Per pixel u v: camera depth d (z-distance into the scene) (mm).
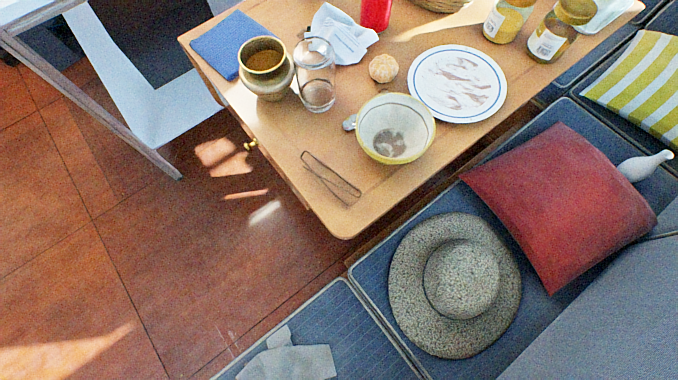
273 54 612
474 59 626
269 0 736
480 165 812
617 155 859
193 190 1354
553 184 730
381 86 631
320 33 646
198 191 1351
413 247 777
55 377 1111
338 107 617
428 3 677
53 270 1252
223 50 672
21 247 1293
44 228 1320
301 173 568
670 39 877
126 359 1122
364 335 722
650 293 548
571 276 690
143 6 1094
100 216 1328
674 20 932
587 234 681
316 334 726
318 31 647
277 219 1289
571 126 898
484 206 821
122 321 1170
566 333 624
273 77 558
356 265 788
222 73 647
